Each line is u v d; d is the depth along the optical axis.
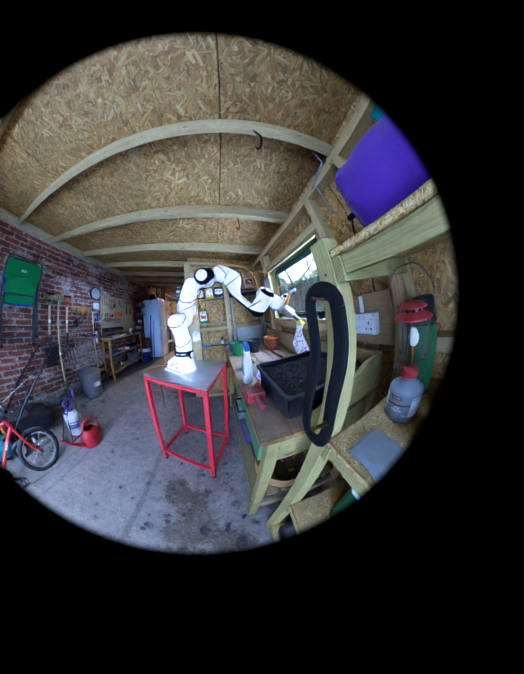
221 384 1.617
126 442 0.666
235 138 0.363
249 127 0.255
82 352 1.576
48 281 1.147
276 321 1.157
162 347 3.620
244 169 0.539
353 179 0.068
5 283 0.504
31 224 0.764
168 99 0.182
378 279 0.231
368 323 0.239
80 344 1.579
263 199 0.736
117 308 2.675
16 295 0.617
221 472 0.414
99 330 2.081
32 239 0.843
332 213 0.402
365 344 0.285
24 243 0.737
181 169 0.586
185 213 0.892
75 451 0.359
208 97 0.176
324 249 0.165
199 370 0.741
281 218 0.796
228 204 0.856
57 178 0.421
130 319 3.163
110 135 0.302
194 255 1.884
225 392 0.790
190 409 1.270
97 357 1.874
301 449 0.176
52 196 0.560
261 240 1.272
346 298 0.141
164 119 0.278
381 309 0.194
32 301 0.817
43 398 0.676
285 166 0.440
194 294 0.807
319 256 0.182
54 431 0.437
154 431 0.874
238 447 0.631
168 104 0.206
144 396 1.549
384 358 0.172
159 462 0.509
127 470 0.374
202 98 0.182
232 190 0.717
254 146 0.383
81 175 0.492
